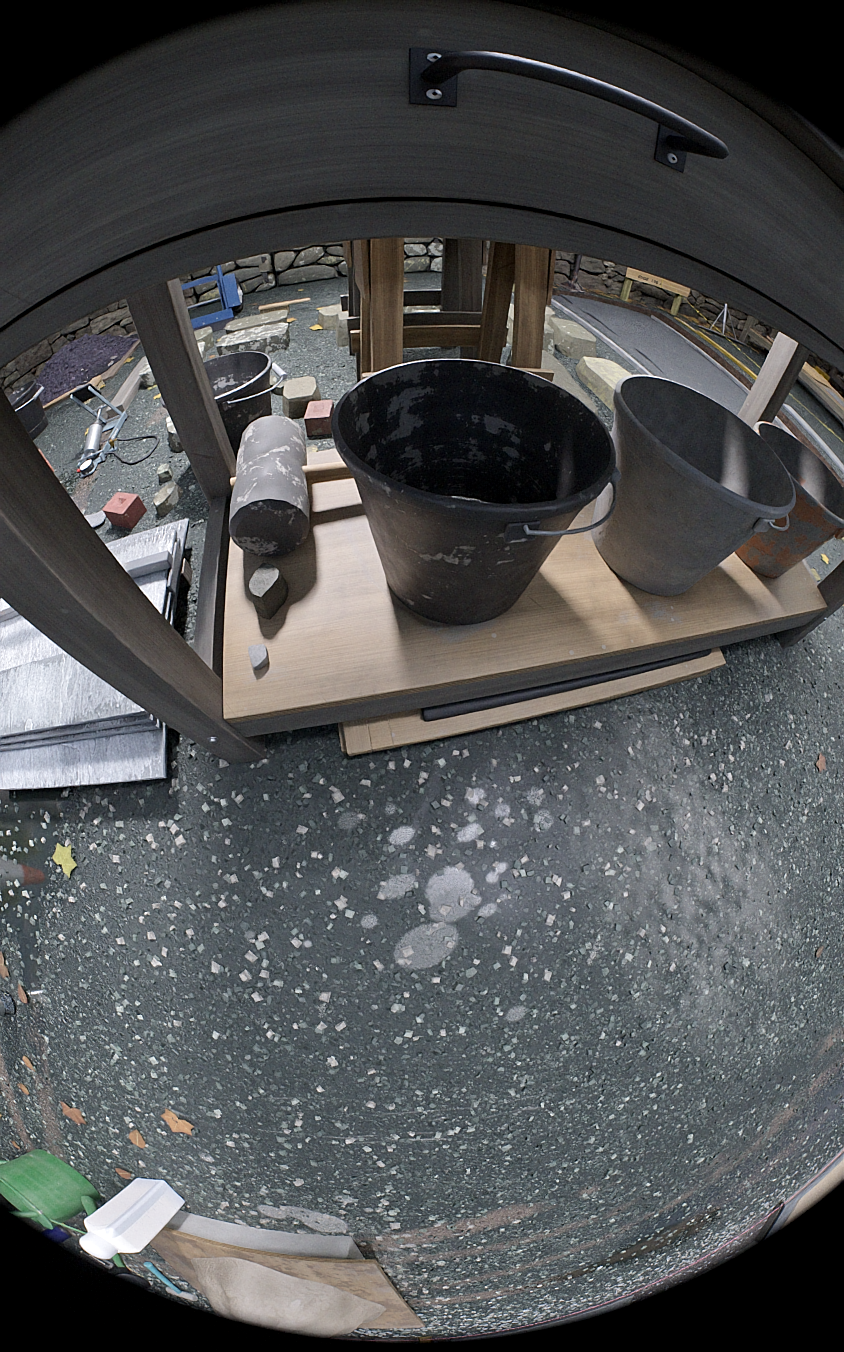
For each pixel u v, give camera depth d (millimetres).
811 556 975
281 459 590
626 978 527
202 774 692
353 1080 458
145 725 638
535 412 487
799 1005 414
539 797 680
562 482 502
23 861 580
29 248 52
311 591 619
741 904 560
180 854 627
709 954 525
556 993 527
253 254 106
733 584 642
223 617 670
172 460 1097
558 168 75
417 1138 393
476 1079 458
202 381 540
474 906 602
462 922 591
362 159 73
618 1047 464
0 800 631
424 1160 367
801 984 440
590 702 700
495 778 696
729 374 1773
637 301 2265
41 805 640
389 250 571
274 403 1214
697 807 657
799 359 489
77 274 78
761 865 590
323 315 1481
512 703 680
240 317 1753
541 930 580
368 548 655
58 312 90
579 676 650
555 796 680
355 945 574
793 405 1678
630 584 631
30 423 1253
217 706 523
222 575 689
